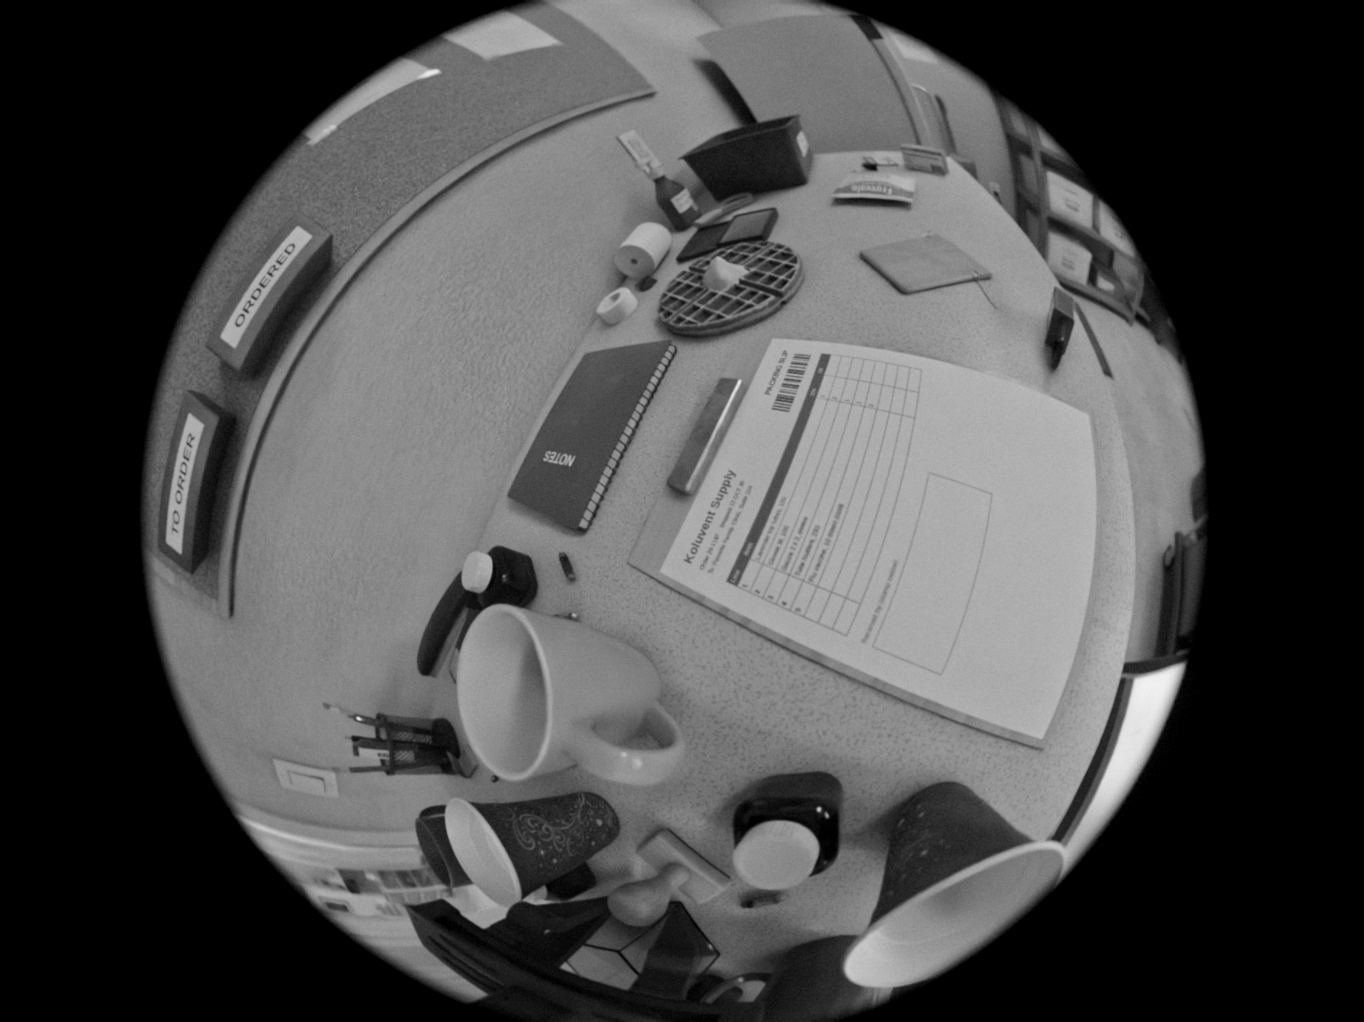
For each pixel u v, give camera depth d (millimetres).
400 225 179
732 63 285
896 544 158
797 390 225
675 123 409
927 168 228
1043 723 69
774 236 325
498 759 121
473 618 325
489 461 386
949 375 165
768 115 493
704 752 170
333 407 208
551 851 112
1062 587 89
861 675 144
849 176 294
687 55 273
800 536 189
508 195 270
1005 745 81
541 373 415
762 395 239
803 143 328
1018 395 131
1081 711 52
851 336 220
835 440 197
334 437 217
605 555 265
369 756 194
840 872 93
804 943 64
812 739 144
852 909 71
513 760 125
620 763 96
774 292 263
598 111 276
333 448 218
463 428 347
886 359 195
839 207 292
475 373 340
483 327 329
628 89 265
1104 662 51
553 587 284
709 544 218
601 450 297
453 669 317
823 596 170
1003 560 119
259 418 124
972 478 142
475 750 121
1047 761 55
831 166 360
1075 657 70
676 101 372
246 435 113
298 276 90
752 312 266
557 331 415
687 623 209
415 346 268
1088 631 69
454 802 117
